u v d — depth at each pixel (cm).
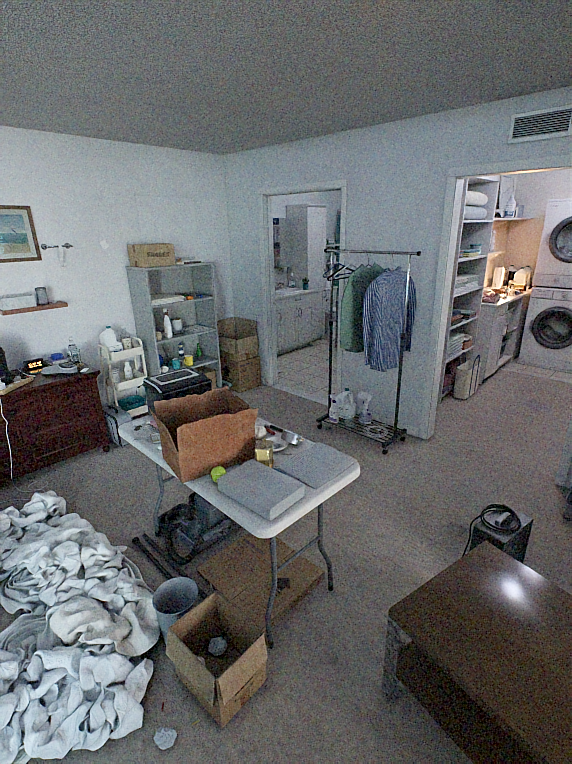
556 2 141.2
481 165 267.8
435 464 316.9
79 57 178.5
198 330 420.4
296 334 595.4
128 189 365.2
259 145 379.6
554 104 235.7
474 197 376.2
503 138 256.7
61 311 348.1
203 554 234.1
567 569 219.6
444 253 299.1
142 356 379.9
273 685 166.9
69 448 319.0
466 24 155.3
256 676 162.4
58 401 305.7
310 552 234.1
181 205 405.5
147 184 376.5
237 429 179.4
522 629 140.2
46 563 198.0
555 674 126.2
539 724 113.8
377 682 167.3
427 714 156.1
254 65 190.6
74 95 228.8
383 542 240.4
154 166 377.4
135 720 151.7
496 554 171.9
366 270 308.8
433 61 190.1
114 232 364.9
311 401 434.3
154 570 223.9
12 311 307.9
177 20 148.1
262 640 158.5
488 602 150.3
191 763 143.3
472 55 184.2
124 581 192.0
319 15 146.4
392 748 146.3
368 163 321.3
